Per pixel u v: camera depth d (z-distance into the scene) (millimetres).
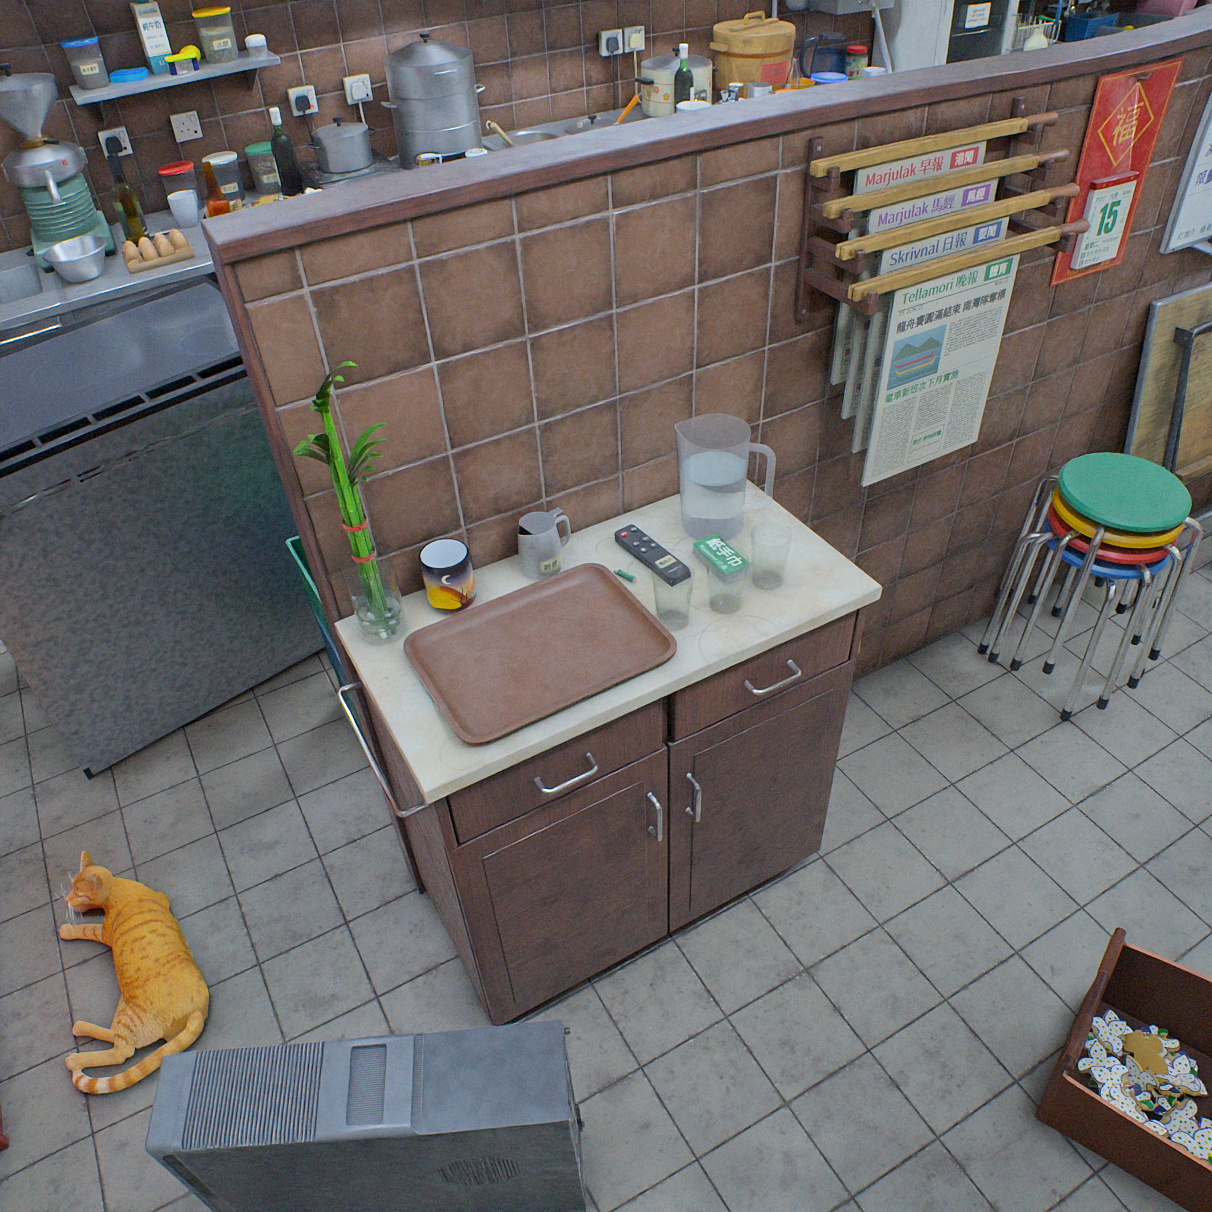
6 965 2090
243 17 3040
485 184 1298
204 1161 1373
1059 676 2575
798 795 1930
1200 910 2038
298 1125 1361
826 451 1985
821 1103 1801
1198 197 2089
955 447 1924
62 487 2046
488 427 1543
